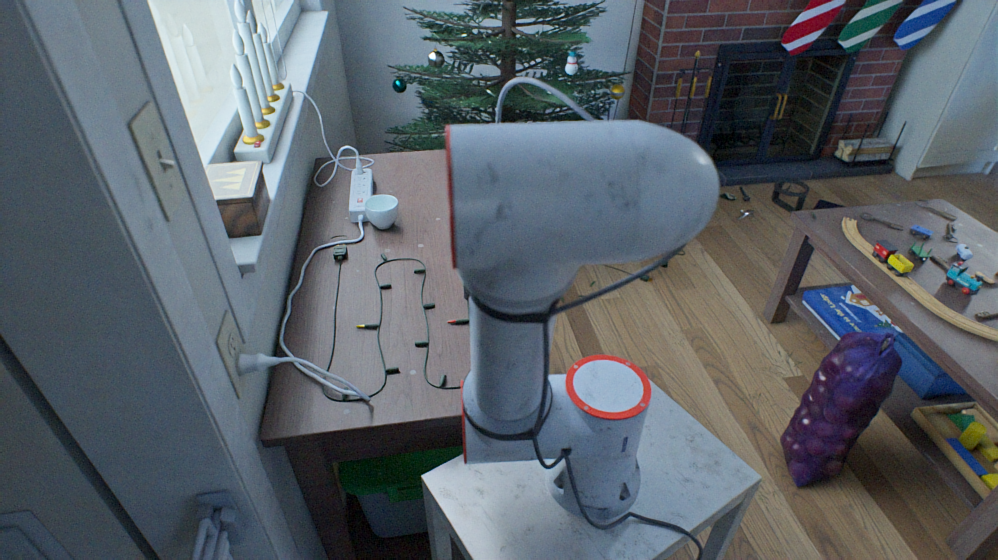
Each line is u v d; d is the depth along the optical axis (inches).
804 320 81.49
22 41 17.57
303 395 37.49
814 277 97.85
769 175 123.21
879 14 107.75
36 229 21.23
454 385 38.23
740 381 79.01
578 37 79.02
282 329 42.14
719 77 113.59
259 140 45.14
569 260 18.22
